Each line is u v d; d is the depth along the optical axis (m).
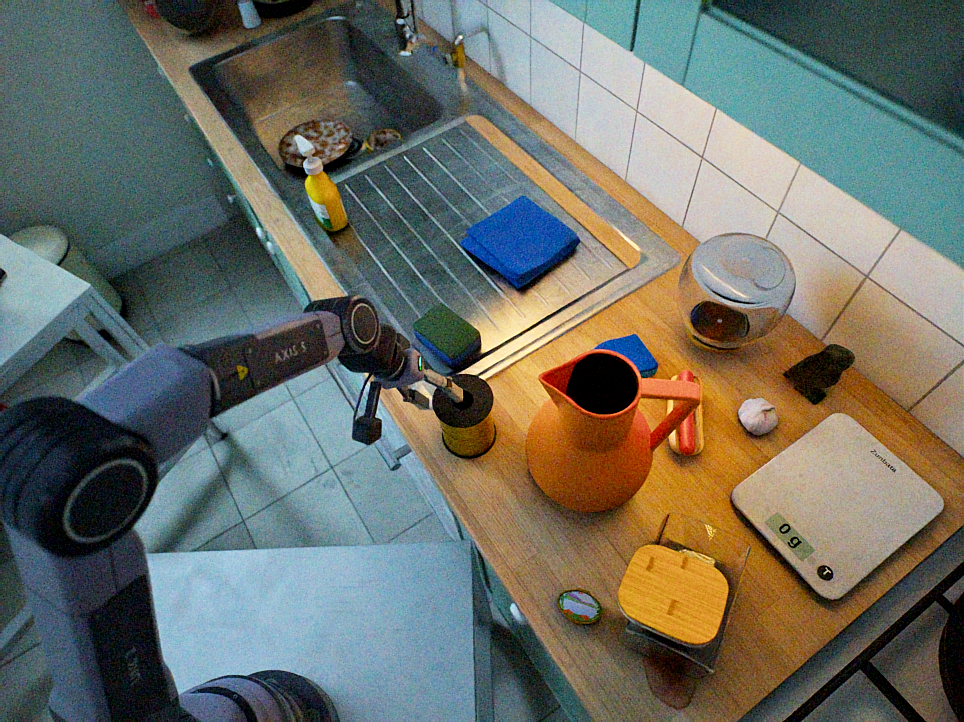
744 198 0.898
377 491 1.805
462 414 0.784
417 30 1.324
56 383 2.118
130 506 0.381
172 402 0.402
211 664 0.926
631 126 1.033
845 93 0.383
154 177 2.199
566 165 1.160
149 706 0.486
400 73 1.401
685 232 1.050
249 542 1.753
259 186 1.209
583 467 0.693
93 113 1.942
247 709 0.690
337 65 1.627
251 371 0.468
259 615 0.959
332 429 1.928
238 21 1.568
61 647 0.420
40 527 0.333
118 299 2.238
